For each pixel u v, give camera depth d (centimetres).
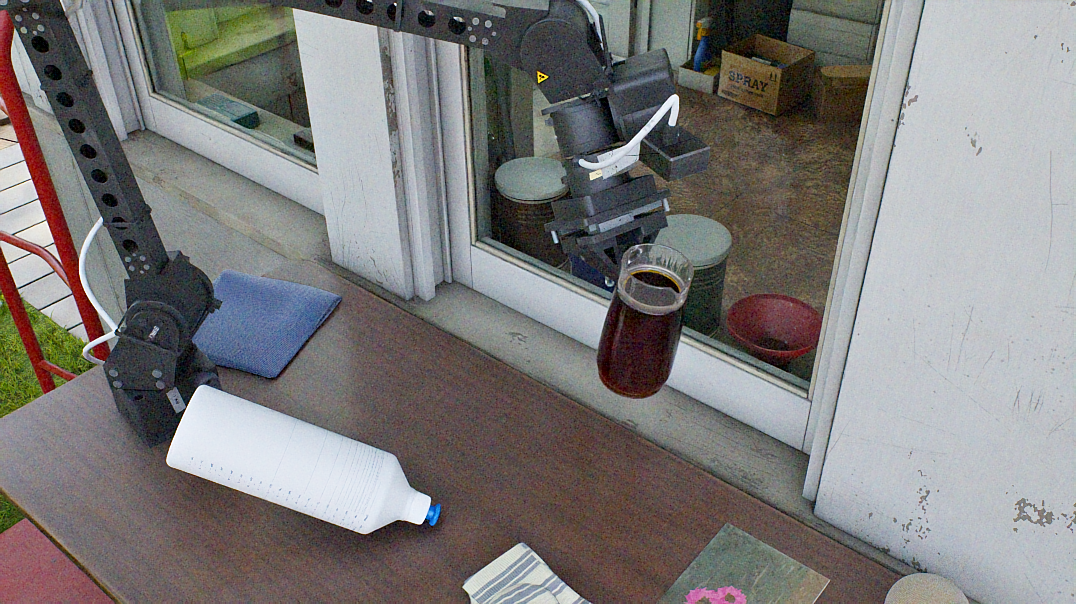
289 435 96.9
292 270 141.4
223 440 94.5
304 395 119.8
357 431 114.7
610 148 95.6
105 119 96.5
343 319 132.0
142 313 104.2
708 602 95.1
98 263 215.7
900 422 94.4
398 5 85.6
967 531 95.3
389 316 132.4
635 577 97.7
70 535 102.7
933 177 80.9
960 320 85.3
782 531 102.2
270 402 118.9
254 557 100.1
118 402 115.8
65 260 148.2
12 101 133.2
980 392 87.3
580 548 100.7
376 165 129.8
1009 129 75.2
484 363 124.4
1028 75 72.5
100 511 105.3
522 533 102.3
